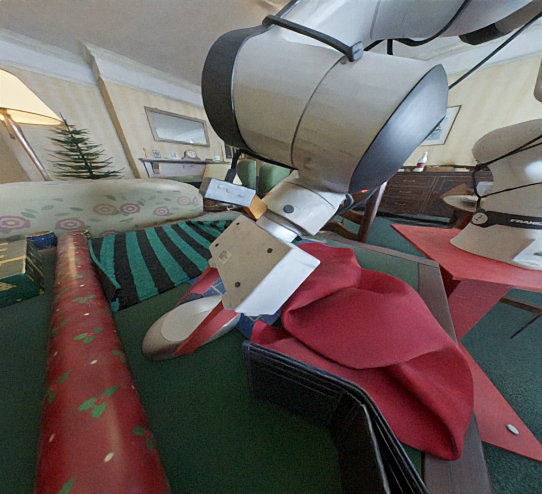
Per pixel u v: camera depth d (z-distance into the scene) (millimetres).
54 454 91
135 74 2101
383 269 318
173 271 304
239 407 133
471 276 311
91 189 546
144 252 377
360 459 79
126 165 2552
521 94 1633
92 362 133
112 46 1766
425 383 135
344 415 96
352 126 85
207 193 127
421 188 2014
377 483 64
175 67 2126
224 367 160
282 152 123
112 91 1999
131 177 2641
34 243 455
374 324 169
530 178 320
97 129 2222
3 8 1351
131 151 2293
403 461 63
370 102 78
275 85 95
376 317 174
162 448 113
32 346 179
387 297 193
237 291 138
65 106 1978
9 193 445
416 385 131
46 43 1724
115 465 87
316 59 87
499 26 212
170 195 714
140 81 2153
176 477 103
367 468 72
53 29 1553
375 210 607
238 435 119
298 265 142
